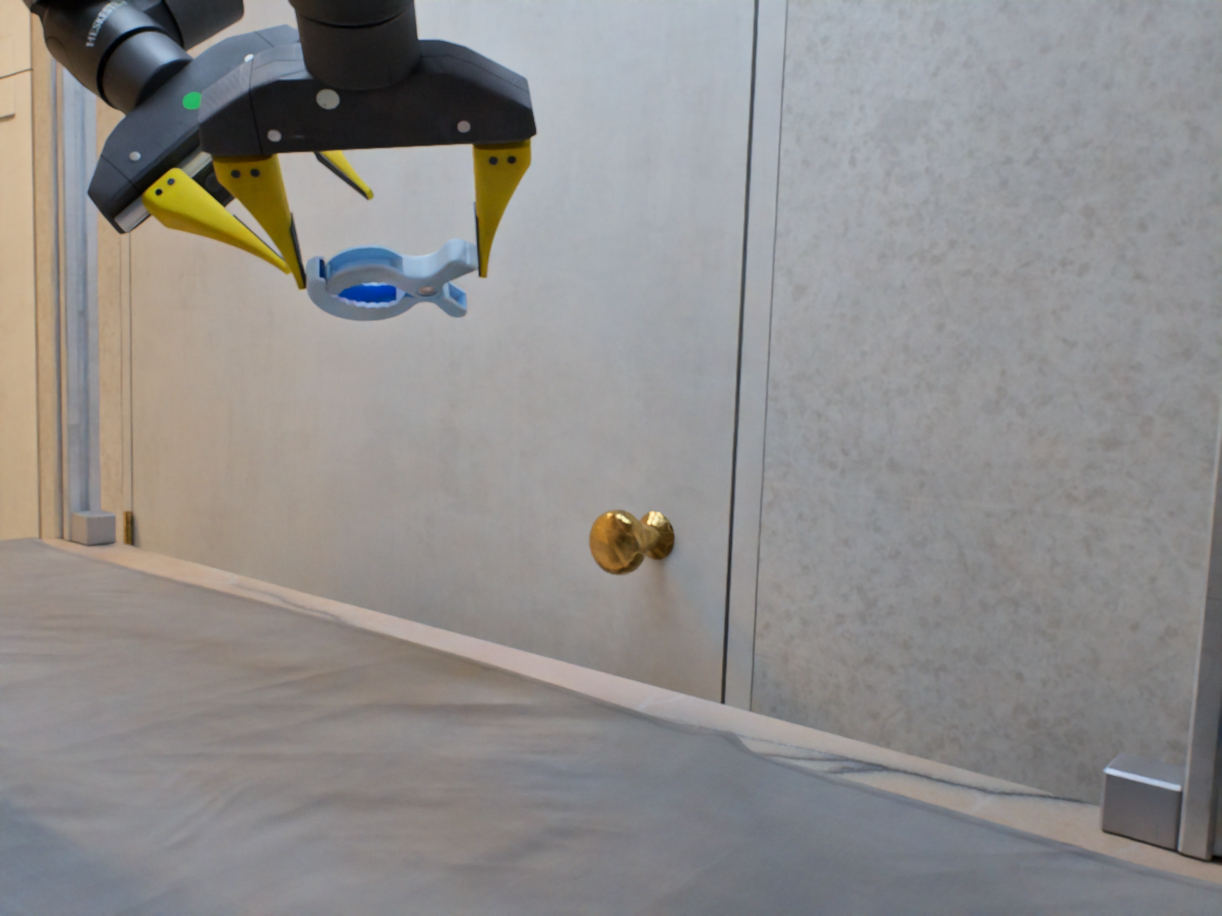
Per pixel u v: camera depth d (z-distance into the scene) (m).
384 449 0.892
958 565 0.588
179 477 1.101
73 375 0.971
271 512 1.001
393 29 0.462
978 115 0.567
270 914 0.361
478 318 0.813
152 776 0.470
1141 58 0.517
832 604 0.638
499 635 0.818
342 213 0.909
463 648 0.687
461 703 0.579
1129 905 0.387
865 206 0.611
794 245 0.641
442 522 0.852
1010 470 0.567
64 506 0.983
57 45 0.630
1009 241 0.561
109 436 1.190
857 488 0.624
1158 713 0.529
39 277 1.277
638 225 0.713
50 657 0.634
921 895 0.390
